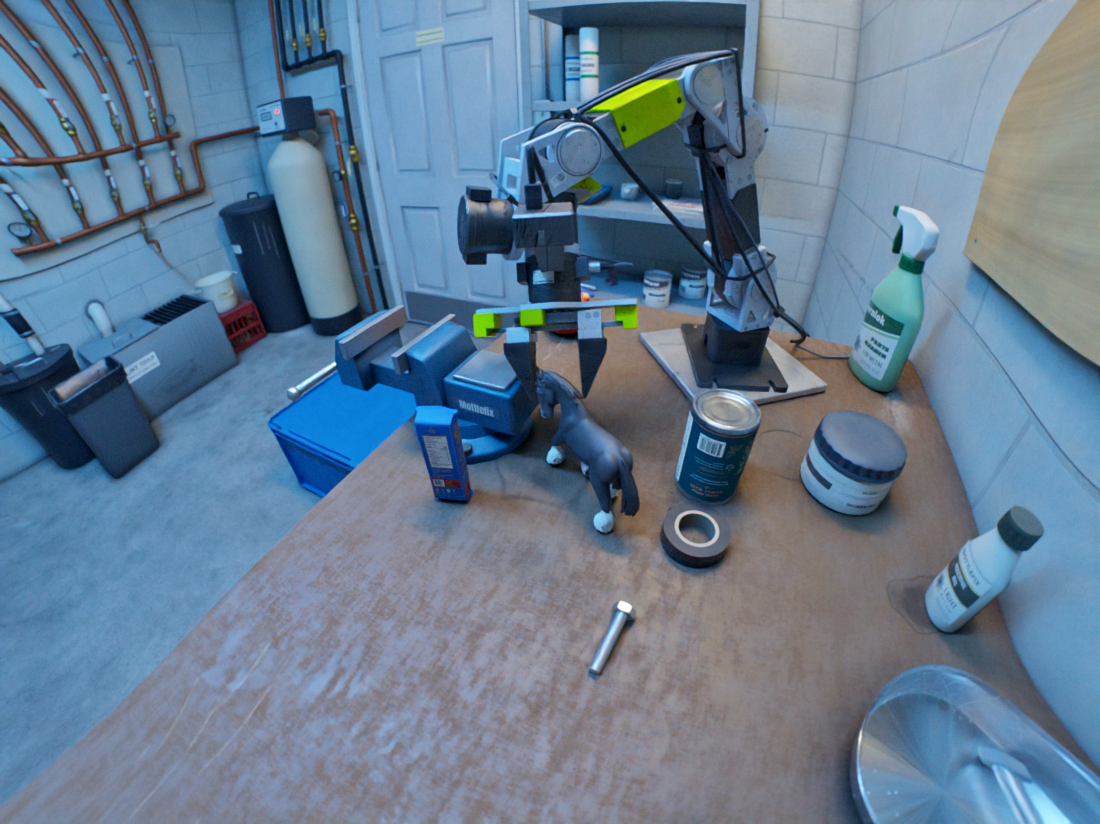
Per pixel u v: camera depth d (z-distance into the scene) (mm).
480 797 215
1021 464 305
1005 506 315
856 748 197
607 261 446
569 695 274
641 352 667
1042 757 179
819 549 363
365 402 1501
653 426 519
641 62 1452
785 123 1368
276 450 1743
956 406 466
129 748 208
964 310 476
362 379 516
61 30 1349
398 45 1760
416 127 1982
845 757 212
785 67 1257
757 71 1307
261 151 2485
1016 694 221
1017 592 263
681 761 231
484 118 1828
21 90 1301
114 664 895
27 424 1367
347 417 1430
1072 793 173
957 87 477
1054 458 261
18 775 717
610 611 328
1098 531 214
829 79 1212
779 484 433
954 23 484
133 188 1799
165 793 192
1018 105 328
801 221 1533
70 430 1500
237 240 2299
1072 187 261
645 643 304
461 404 465
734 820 193
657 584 346
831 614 308
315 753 228
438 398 468
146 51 1568
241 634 297
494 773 229
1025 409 314
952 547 340
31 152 1350
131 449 1586
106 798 190
